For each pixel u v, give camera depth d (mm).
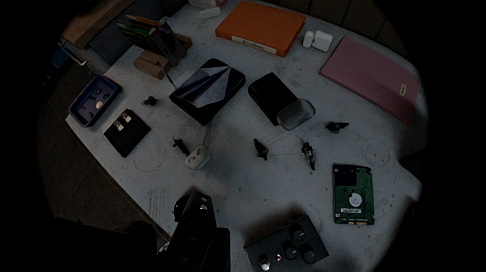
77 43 385
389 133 312
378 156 301
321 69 385
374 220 264
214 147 351
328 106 350
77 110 439
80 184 1196
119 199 1116
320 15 441
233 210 304
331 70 369
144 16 505
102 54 463
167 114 395
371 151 306
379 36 381
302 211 288
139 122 386
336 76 362
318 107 352
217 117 375
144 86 436
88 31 393
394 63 356
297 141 333
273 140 340
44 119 1527
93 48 433
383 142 308
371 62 364
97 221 1078
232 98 387
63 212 1131
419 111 316
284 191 304
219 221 300
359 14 372
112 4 415
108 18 418
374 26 370
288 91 330
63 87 1642
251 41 418
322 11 428
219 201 312
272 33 415
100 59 482
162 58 434
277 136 342
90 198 1145
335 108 346
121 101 430
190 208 96
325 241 266
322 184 299
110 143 389
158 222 312
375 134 316
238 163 333
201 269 63
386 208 267
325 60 392
